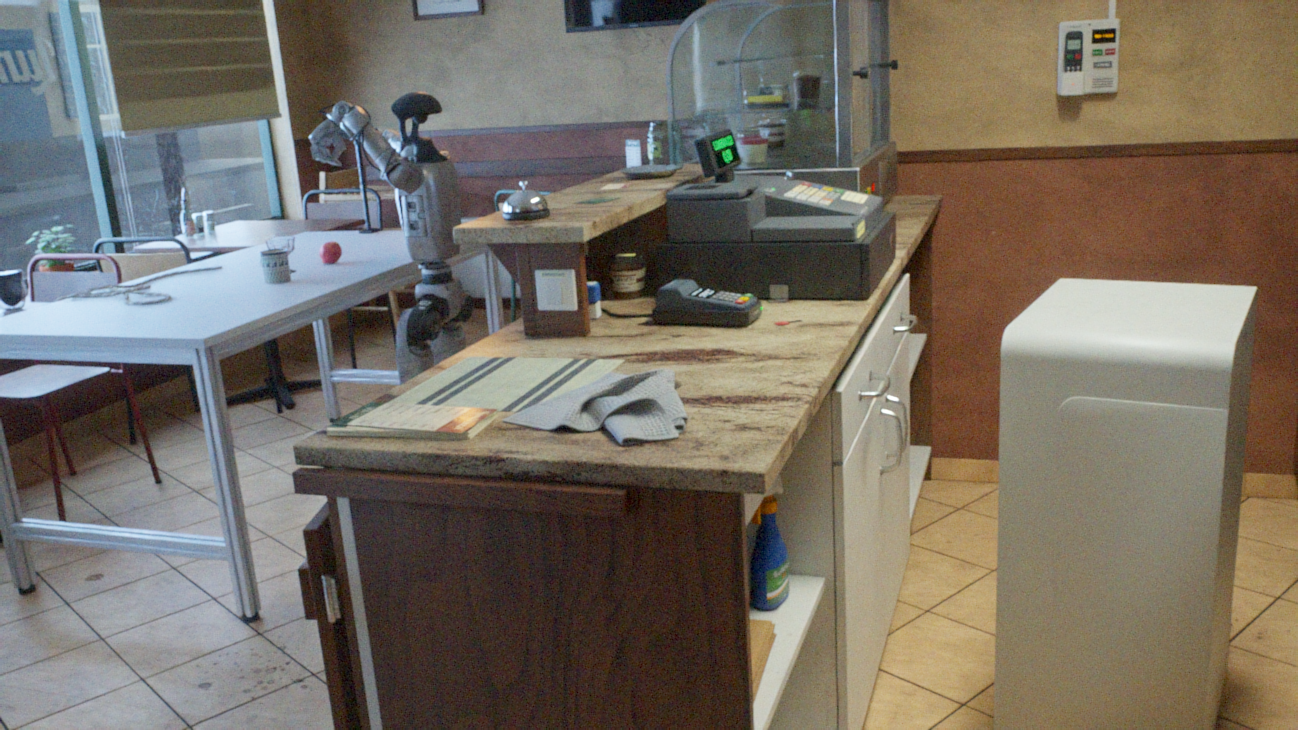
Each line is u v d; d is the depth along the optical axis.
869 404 2.208
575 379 1.769
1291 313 3.269
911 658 2.684
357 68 6.217
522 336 2.067
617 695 1.495
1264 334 3.307
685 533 1.396
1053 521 2.093
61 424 4.726
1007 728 2.252
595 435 1.507
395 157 3.232
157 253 4.376
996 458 3.659
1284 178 3.180
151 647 2.975
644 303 2.268
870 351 2.200
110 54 4.948
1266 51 3.111
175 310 3.211
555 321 2.044
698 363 1.815
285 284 3.493
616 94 5.797
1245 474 3.433
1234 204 3.238
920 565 3.148
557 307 2.023
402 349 3.401
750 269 2.215
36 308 3.380
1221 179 3.231
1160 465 1.965
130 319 3.130
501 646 1.532
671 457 1.408
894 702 2.513
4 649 3.014
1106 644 2.099
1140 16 3.184
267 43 5.941
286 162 6.174
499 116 6.032
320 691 2.711
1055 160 3.357
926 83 3.413
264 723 2.592
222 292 3.432
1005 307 3.519
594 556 1.447
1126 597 2.057
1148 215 3.318
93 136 4.997
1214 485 1.929
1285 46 3.093
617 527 1.424
